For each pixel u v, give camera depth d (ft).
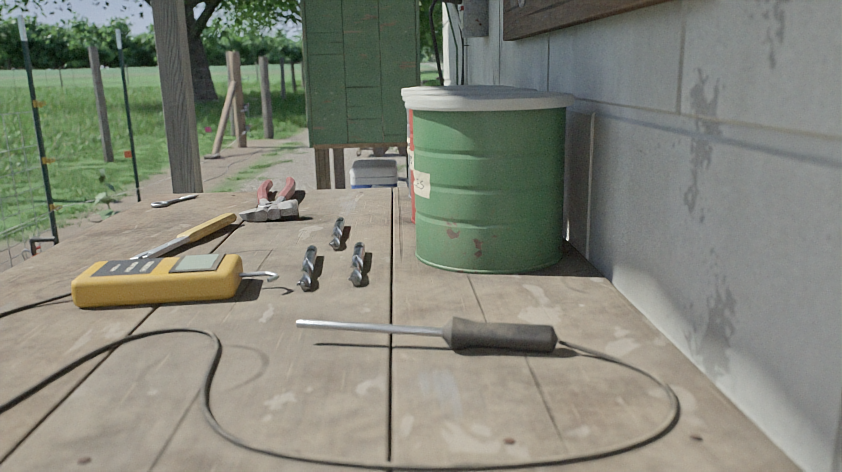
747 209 1.222
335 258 2.299
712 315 1.373
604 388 1.325
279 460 1.105
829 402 1.004
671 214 1.562
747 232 1.224
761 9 1.150
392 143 9.497
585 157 2.254
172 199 3.478
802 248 1.059
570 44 2.402
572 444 1.131
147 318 1.799
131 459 1.119
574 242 2.430
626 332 1.600
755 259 1.200
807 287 1.049
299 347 1.559
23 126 41.508
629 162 1.833
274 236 2.632
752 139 1.217
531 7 2.711
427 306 1.810
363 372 1.422
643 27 1.699
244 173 23.787
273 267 2.210
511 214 2.035
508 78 3.715
